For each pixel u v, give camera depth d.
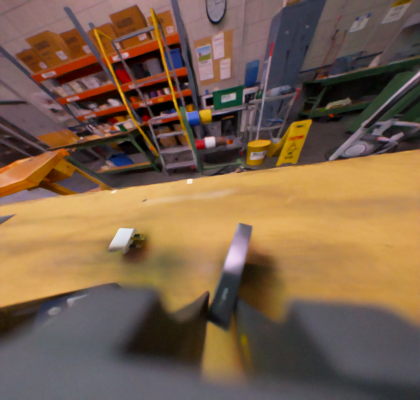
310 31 1.666
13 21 1.735
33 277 0.171
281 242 0.145
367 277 0.109
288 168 0.256
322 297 0.104
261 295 0.113
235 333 0.098
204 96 2.341
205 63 2.143
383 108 0.797
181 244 0.167
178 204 0.233
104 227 0.222
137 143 1.607
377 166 0.212
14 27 1.780
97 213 0.260
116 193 0.311
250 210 0.190
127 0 1.612
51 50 1.707
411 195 0.160
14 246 0.228
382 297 0.098
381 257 0.117
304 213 0.169
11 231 0.268
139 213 0.234
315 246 0.135
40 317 0.075
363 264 0.116
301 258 0.129
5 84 1.757
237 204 0.205
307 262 0.125
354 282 0.108
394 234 0.130
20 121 1.862
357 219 0.149
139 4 1.639
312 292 0.108
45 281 0.163
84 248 0.193
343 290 0.105
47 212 0.302
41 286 0.158
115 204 0.273
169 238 0.178
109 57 1.769
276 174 0.248
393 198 0.161
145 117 2.560
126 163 2.095
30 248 0.214
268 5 1.665
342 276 0.112
